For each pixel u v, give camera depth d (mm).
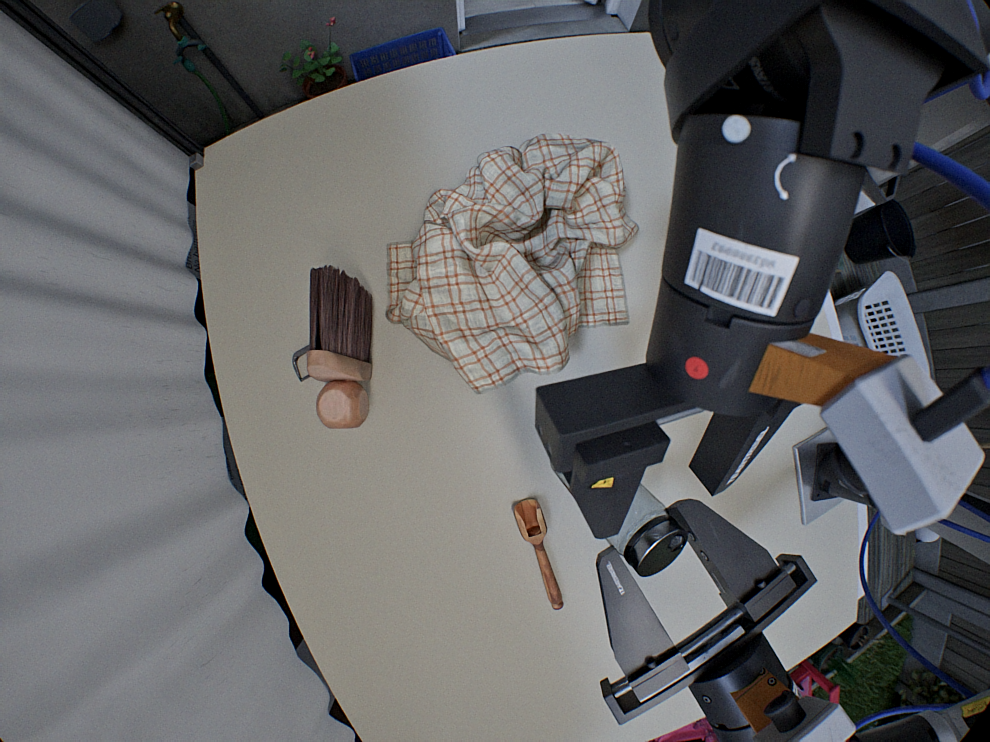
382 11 963
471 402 403
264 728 255
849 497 326
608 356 406
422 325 335
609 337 408
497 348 321
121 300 289
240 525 379
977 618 613
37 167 177
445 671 378
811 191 60
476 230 314
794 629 375
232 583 322
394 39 1072
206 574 300
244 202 422
